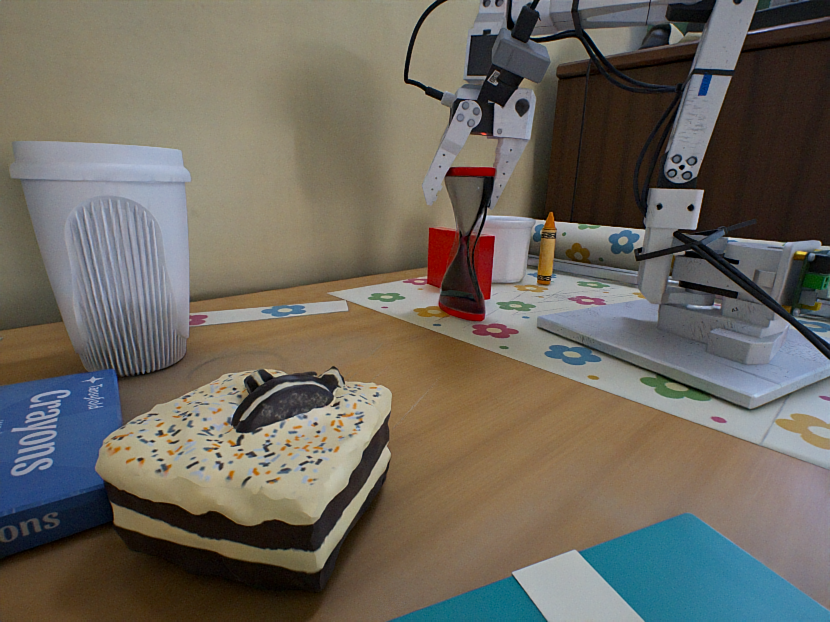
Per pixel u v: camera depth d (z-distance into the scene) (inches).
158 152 10.24
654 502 7.35
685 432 9.47
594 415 10.06
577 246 27.05
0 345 13.14
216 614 5.28
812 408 10.63
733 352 12.23
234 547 5.34
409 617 4.36
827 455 8.76
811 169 22.74
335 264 24.15
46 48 14.73
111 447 5.51
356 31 21.95
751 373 11.44
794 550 6.44
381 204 25.32
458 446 8.75
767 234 24.48
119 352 11.04
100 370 9.98
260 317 16.26
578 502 7.30
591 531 6.70
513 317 17.17
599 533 6.66
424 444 8.79
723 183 25.51
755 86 23.75
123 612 5.28
